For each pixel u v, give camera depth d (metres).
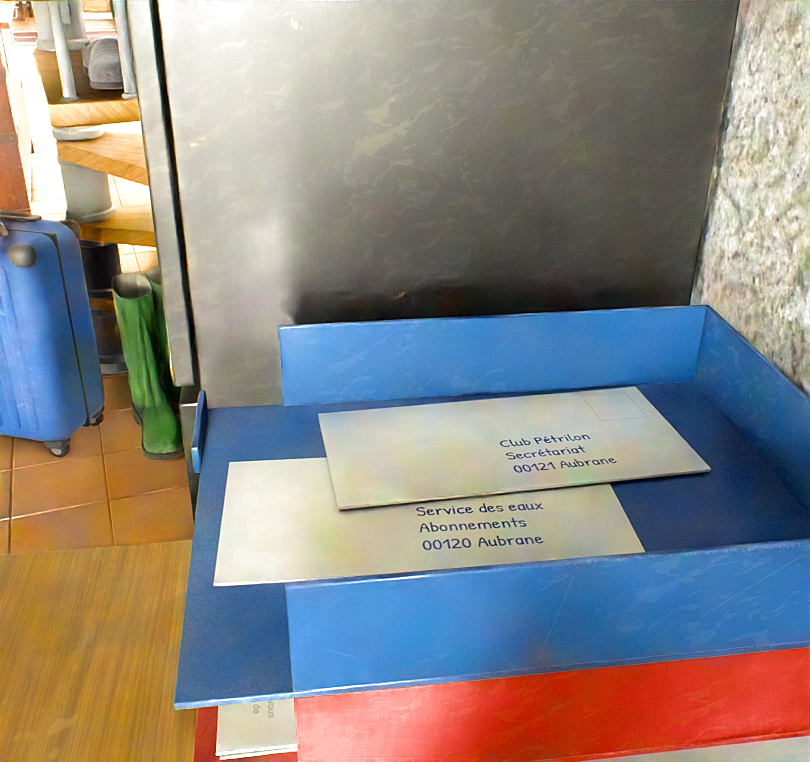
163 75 0.627
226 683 0.394
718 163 0.716
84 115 1.644
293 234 0.677
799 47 0.596
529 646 0.396
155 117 0.626
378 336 0.594
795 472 0.517
